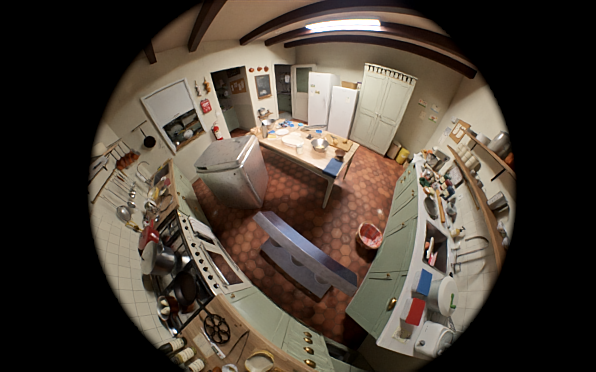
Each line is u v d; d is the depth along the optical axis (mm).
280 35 1164
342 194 1971
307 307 985
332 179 1247
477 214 351
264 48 1520
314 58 2063
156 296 267
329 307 973
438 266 501
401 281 538
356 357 440
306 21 727
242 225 1631
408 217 970
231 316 367
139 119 618
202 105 1477
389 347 208
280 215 1749
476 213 364
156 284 336
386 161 2583
